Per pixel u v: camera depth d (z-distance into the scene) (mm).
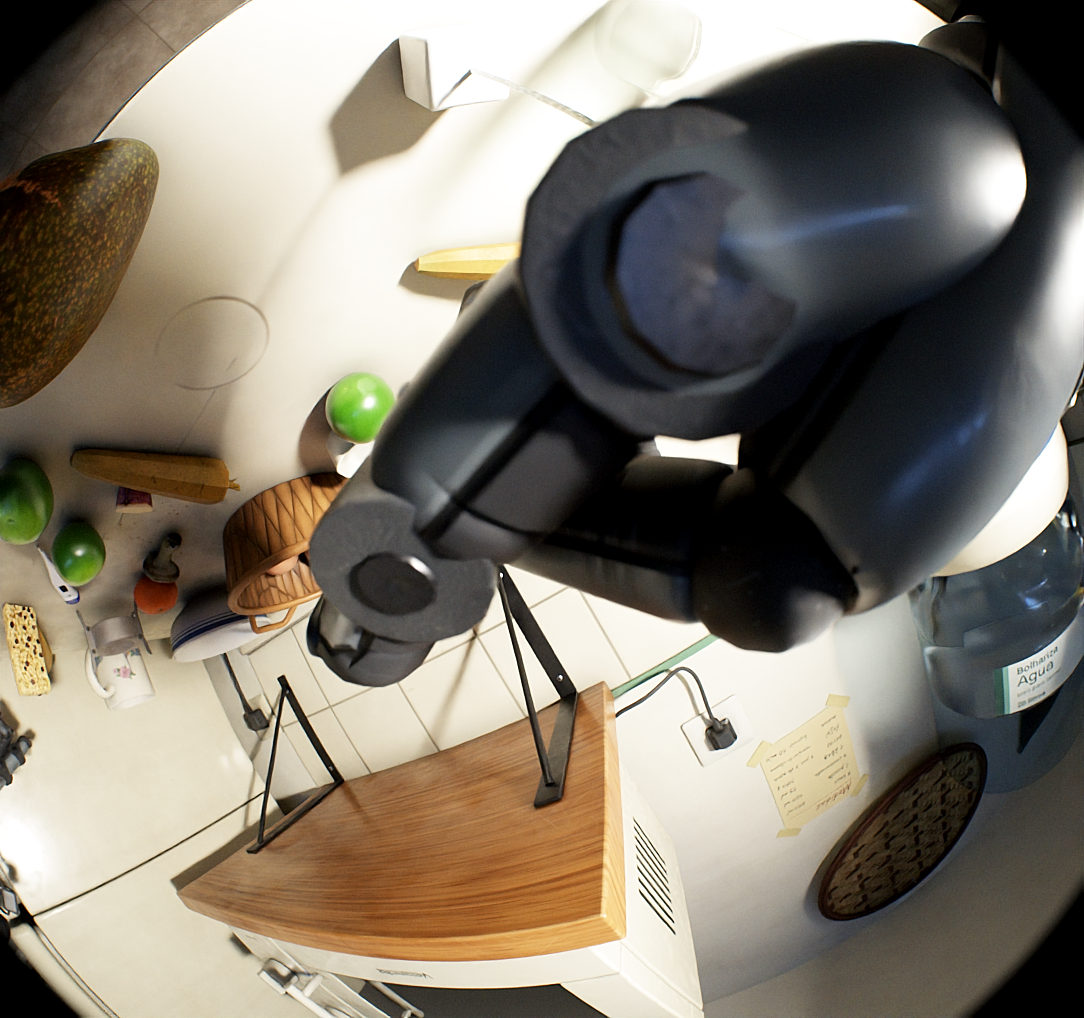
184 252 97
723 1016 266
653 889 239
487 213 176
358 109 87
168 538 246
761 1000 263
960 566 200
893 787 359
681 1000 117
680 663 463
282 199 108
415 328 239
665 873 293
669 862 328
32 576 139
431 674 515
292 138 84
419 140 115
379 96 85
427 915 149
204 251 104
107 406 124
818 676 422
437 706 510
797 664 431
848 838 341
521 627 496
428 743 508
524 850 196
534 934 117
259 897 185
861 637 413
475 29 59
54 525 138
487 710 497
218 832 355
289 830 355
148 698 321
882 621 407
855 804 374
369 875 212
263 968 139
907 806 332
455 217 169
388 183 130
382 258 171
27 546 122
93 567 155
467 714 501
